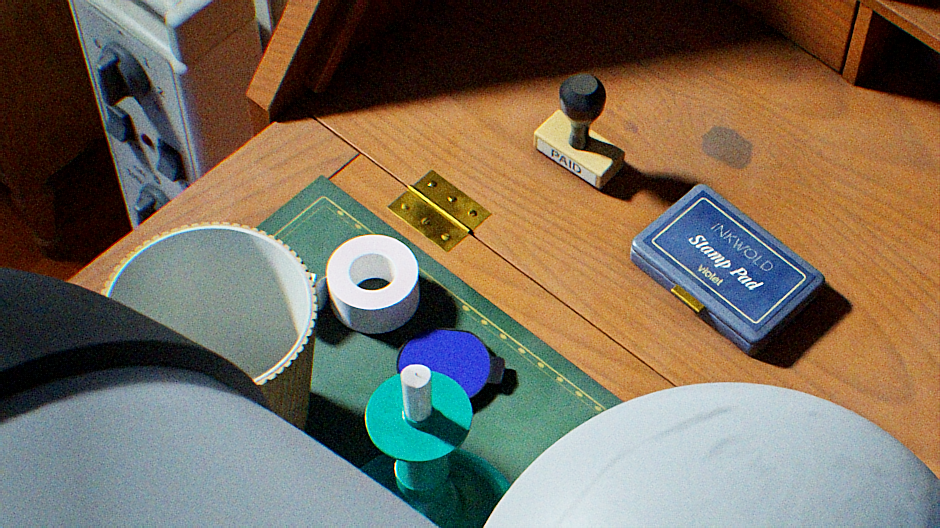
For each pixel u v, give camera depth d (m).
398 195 1.019
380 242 0.969
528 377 0.961
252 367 0.938
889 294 1.022
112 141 1.472
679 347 0.984
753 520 0.263
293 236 0.994
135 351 0.225
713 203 1.021
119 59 1.327
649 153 1.058
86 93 1.731
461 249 1.003
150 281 0.860
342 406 0.938
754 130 1.077
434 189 1.024
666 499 0.267
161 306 0.877
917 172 1.074
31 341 0.215
